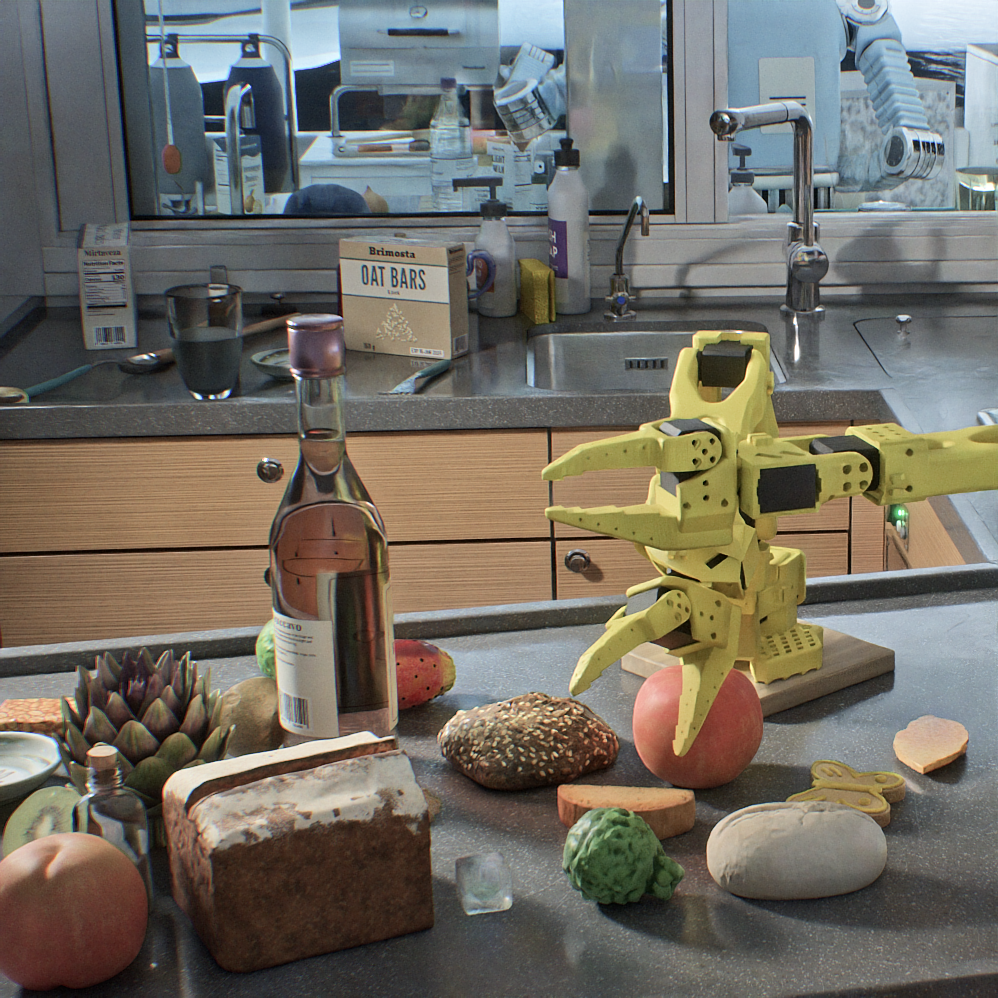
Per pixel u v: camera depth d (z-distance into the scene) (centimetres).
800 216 284.2
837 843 125.6
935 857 131.8
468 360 260.8
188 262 289.6
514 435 239.9
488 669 161.8
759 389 142.5
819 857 125.1
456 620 168.6
